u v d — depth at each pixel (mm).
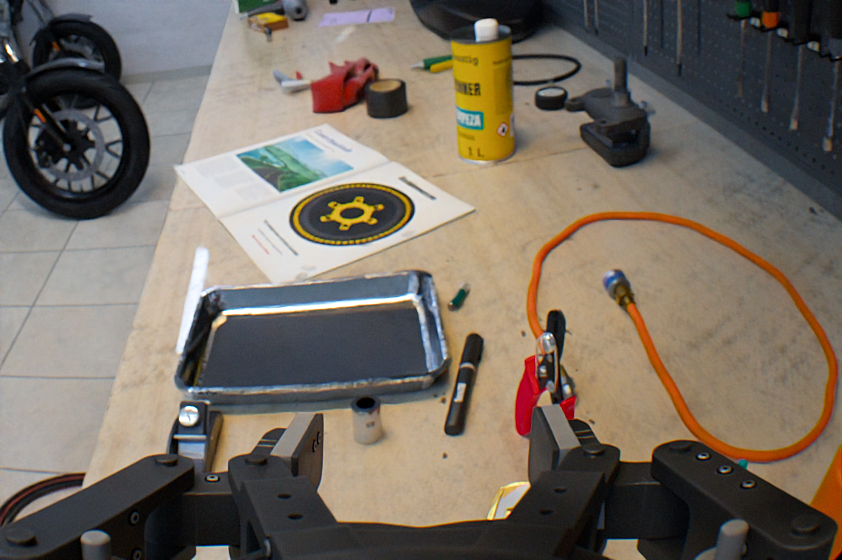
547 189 872
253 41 1946
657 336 534
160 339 702
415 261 776
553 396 421
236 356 655
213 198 1021
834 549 144
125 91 2977
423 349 614
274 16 2071
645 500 98
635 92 1117
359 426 502
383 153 1095
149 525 122
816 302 479
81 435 1627
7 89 4465
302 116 1321
